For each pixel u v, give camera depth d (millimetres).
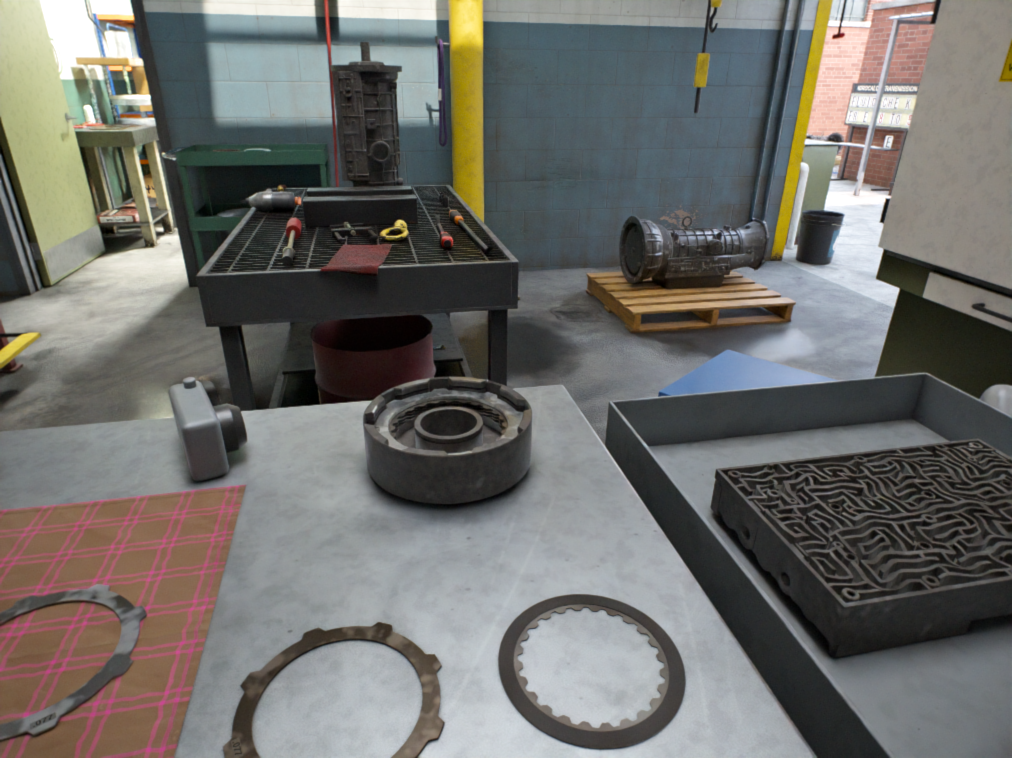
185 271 4610
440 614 469
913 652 529
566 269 4750
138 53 7006
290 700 403
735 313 3869
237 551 530
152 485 615
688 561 608
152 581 496
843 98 11680
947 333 2276
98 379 2941
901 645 533
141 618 458
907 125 8118
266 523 564
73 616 463
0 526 556
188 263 4190
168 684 412
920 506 615
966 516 602
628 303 3626
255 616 466
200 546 534
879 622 513
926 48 7940
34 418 2598
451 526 562
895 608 509
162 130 3845
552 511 583
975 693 493
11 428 2522
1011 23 1818
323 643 442
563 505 592
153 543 537
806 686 445
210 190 4045
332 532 553
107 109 6027
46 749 371
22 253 4010
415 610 473
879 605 504
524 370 3071
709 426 832
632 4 4100
